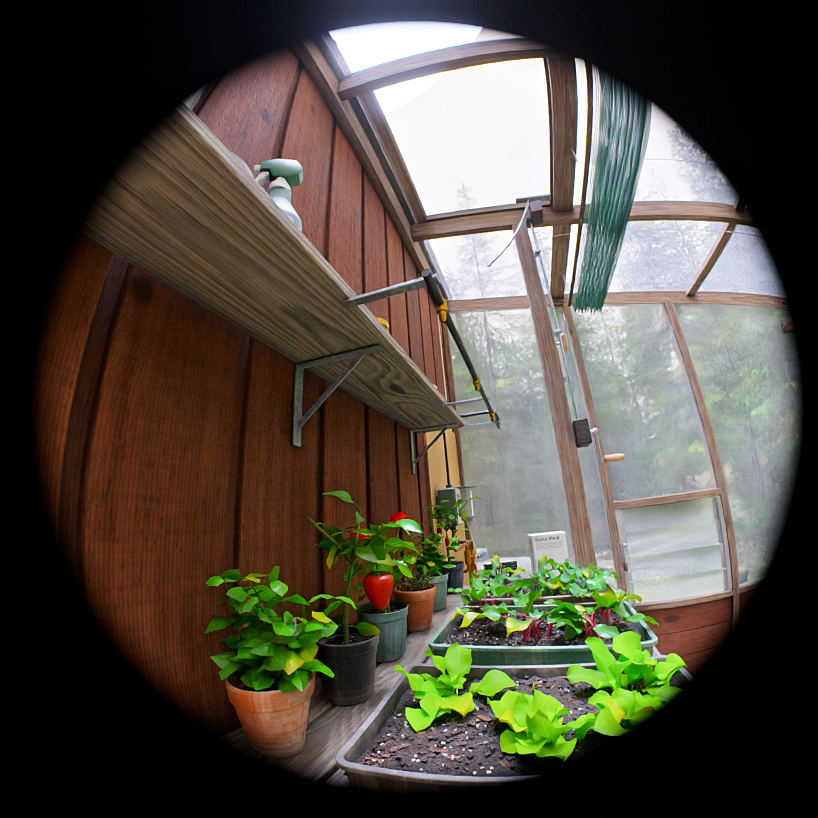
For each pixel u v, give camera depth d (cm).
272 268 41.1
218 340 49.8
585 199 126.0
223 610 42.3
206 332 47.7
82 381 31.2
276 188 50.0
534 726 25.3
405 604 66.1
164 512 37.4
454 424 124.9
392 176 146.9
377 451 99.3
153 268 38.1
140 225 31.5
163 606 34.5
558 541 103.8
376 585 50.0
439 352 211.7
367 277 113.4
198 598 39.2
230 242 36.2
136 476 34.9
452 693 36.5
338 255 94.4
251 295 45.8
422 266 186.4
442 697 35.5
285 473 60.0
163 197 29.0
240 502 49.4
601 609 58.1
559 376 126.6
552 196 143.1
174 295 42.9
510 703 29.4
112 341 34.2
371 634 48.3
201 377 45.9
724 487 154.5
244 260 39.2
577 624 53.5
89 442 30.7
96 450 31.0
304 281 44.2
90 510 29.2
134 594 31.6
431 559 95.4
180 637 35.4
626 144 96.5
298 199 77.2
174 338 42.3
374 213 131.1
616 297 200.8
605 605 50.2
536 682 38.0
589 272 163.5
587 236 141.7
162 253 36.0
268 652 32.3
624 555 162.7
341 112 104.3
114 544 30.9
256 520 51.5
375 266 122.8
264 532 52.7
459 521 139.8
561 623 57.2
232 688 31.1
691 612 146.2
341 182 103.7
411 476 124.4
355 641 50.1
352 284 100.7
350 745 27.1
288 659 31.9
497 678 37.9
